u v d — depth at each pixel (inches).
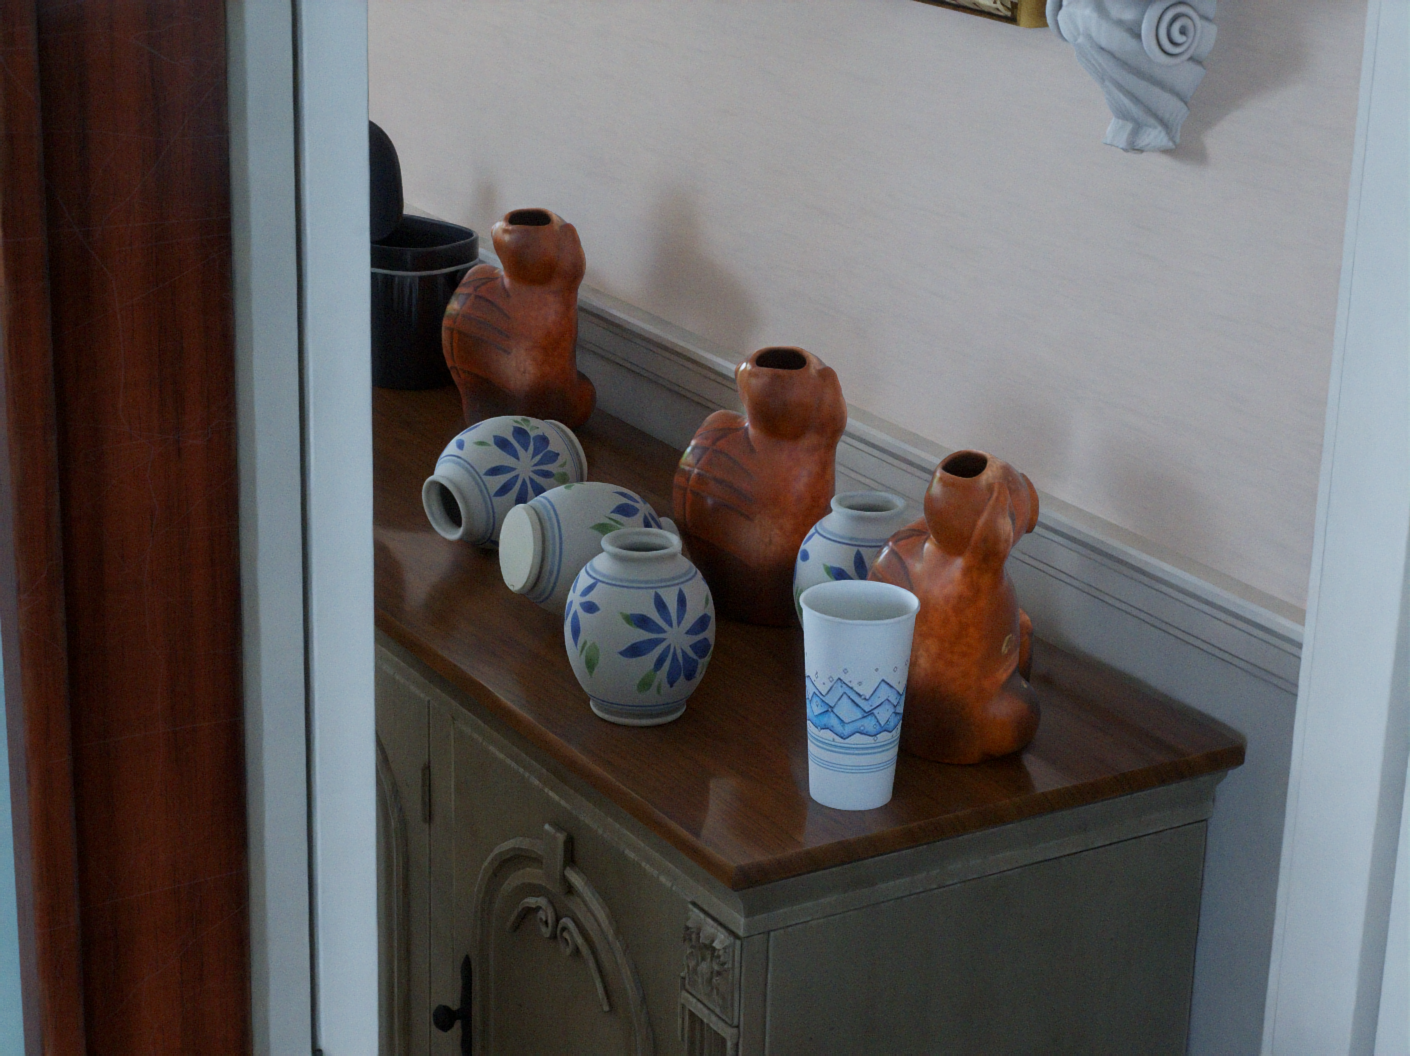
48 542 39.95
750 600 98.45
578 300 123.26
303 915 45.25
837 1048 86.55
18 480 39.47
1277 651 88.77
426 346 124.65
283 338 42.11
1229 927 93.62
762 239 112.00
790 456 97.38
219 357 40.93
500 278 117.69
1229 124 87.93
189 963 43.62
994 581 85.82
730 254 114.22
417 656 96.93
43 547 39.93
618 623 88.14
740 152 112.45
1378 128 70.52
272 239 41.55
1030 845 88.18
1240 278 88.53
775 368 99.45
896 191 103.70
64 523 40.42
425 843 102.12
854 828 83.33
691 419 118.80
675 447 120.30
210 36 39.44
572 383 118.35
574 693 92.58
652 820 84.15
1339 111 83.78
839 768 84.04
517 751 94.26
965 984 88.60
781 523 97.57
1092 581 96.27
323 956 45.68
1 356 39.00
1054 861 89.06
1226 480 90.49
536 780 93.78
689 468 98.36
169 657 41.91
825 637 82.69
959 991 88.55
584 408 119.04
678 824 83.25
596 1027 92.39
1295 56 85.01
